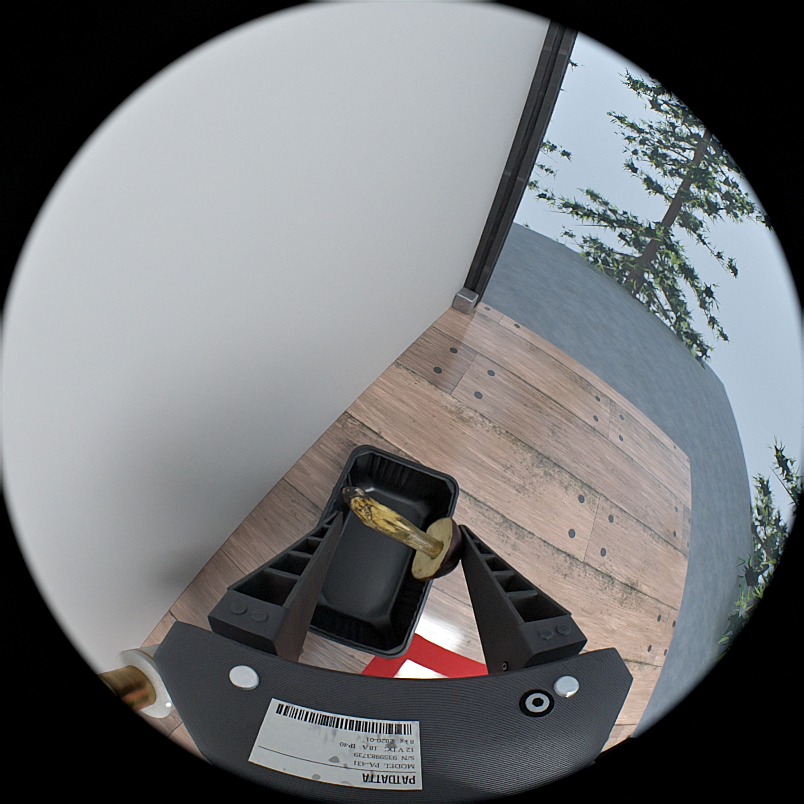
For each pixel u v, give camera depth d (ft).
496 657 0.186
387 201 0.597
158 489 0.425
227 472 0.652
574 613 0.796
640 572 0.900
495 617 0.223
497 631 0.207
